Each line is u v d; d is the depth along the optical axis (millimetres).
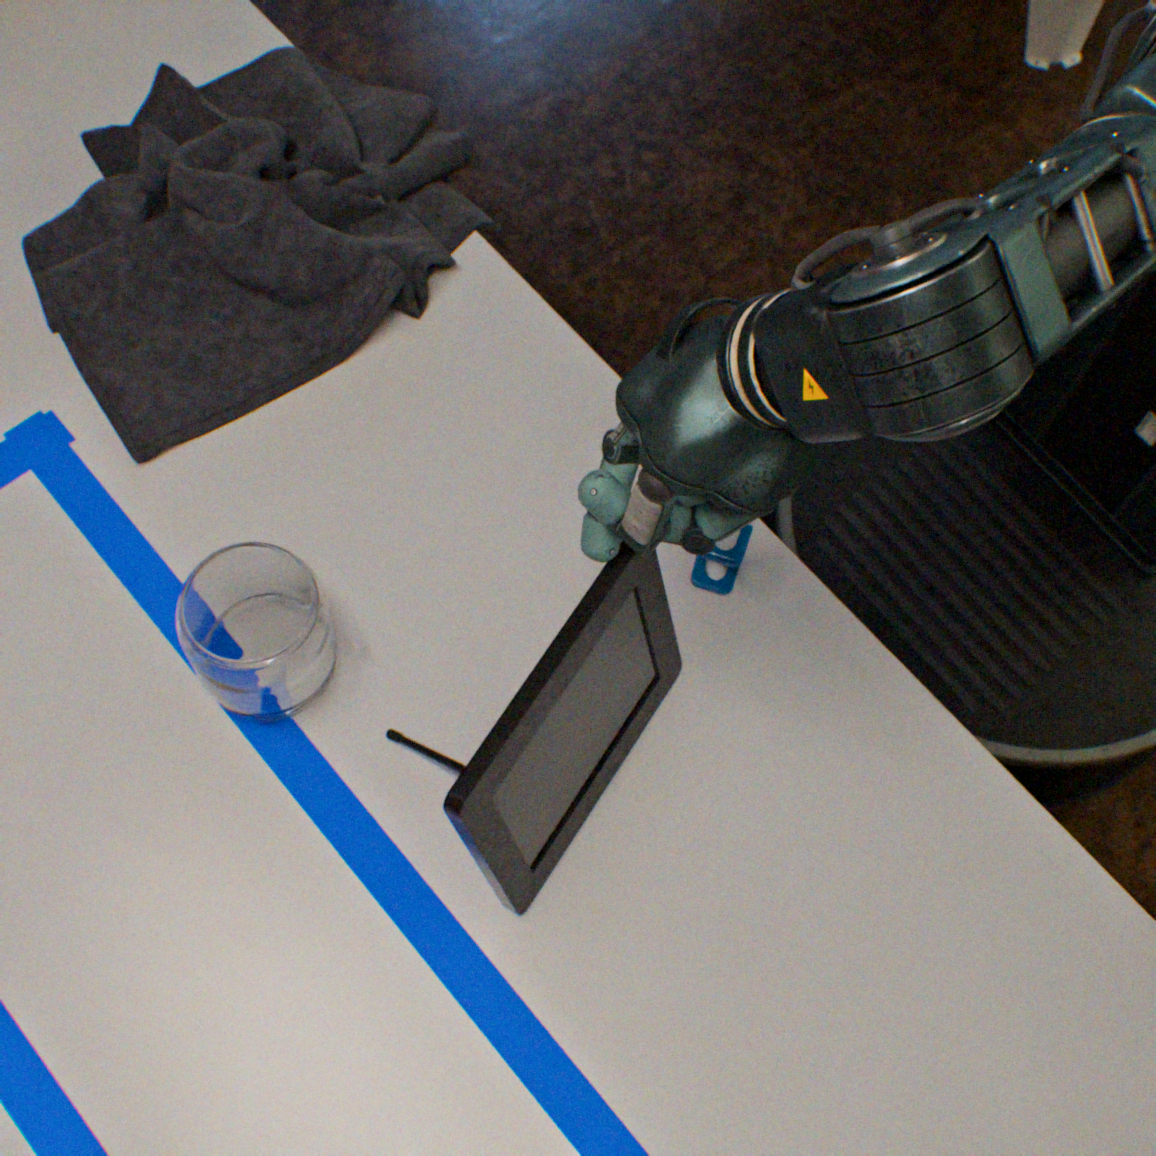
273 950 858
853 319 547
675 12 2144
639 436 671
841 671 946
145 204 1011
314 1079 832
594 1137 827
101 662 922
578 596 957
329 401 1004
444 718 919
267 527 964
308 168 1037
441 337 1028
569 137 2044
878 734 930
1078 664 1500
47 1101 820
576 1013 853
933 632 1504
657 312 1938
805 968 870
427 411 1005
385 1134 822
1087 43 2162
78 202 1030
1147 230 637
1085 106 686
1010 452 1594
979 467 1583
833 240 573
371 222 1043
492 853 795
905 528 1551
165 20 1127
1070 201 603
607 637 817
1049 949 882
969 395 543
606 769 891
